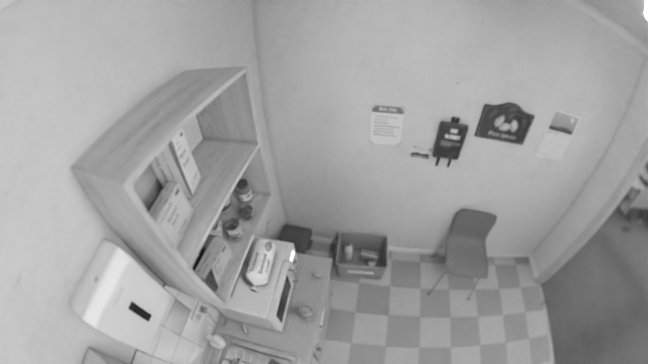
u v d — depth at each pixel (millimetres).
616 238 2429
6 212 185
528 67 1225
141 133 498
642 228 2447
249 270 1110
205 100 614
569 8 892
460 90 1435
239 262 928
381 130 1719
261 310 1063
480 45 1226
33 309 208
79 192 439
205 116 961
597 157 1469
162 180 717
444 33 1231
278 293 1141
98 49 427
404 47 1332
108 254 492
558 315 1823
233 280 866
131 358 534
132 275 540
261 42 1418
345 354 1814
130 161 418
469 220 2083
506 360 1605
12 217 203
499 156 1687
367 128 1728
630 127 1088
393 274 2423
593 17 848
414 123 1645
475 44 1230
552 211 1952
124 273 507
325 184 2134
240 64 1290
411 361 1744
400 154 1826
